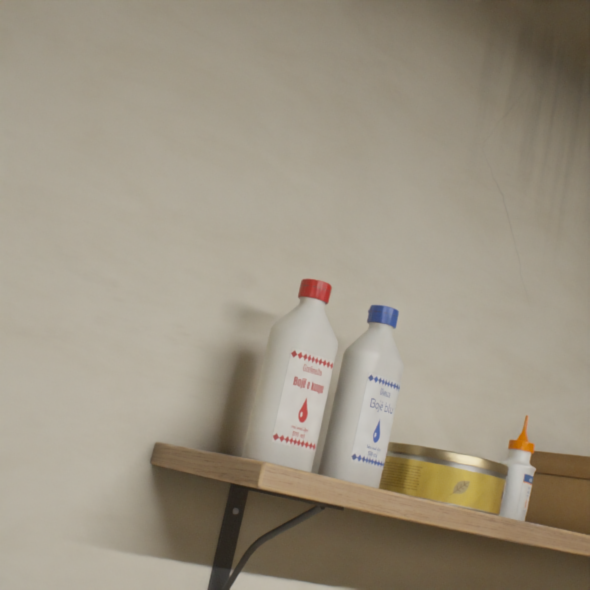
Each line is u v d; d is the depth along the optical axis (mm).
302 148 1272
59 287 1081
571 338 1568
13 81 1052
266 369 1113
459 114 1433
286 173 1257
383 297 1345
